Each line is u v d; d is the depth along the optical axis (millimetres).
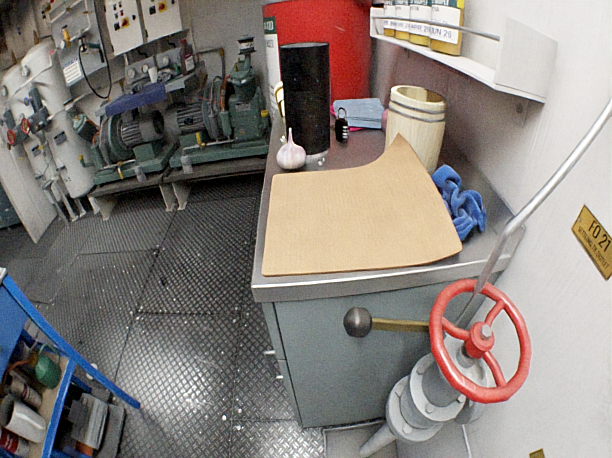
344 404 665
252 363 1109
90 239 1811
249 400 988
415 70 569
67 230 1947
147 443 816
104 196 1975
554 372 198
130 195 2242
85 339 1151
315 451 831
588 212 160
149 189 2274
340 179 450
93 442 657
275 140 596
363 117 611
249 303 1342
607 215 134
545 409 200
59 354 584
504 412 286
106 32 1463
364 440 840
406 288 333
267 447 849
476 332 225
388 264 312
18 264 1629
